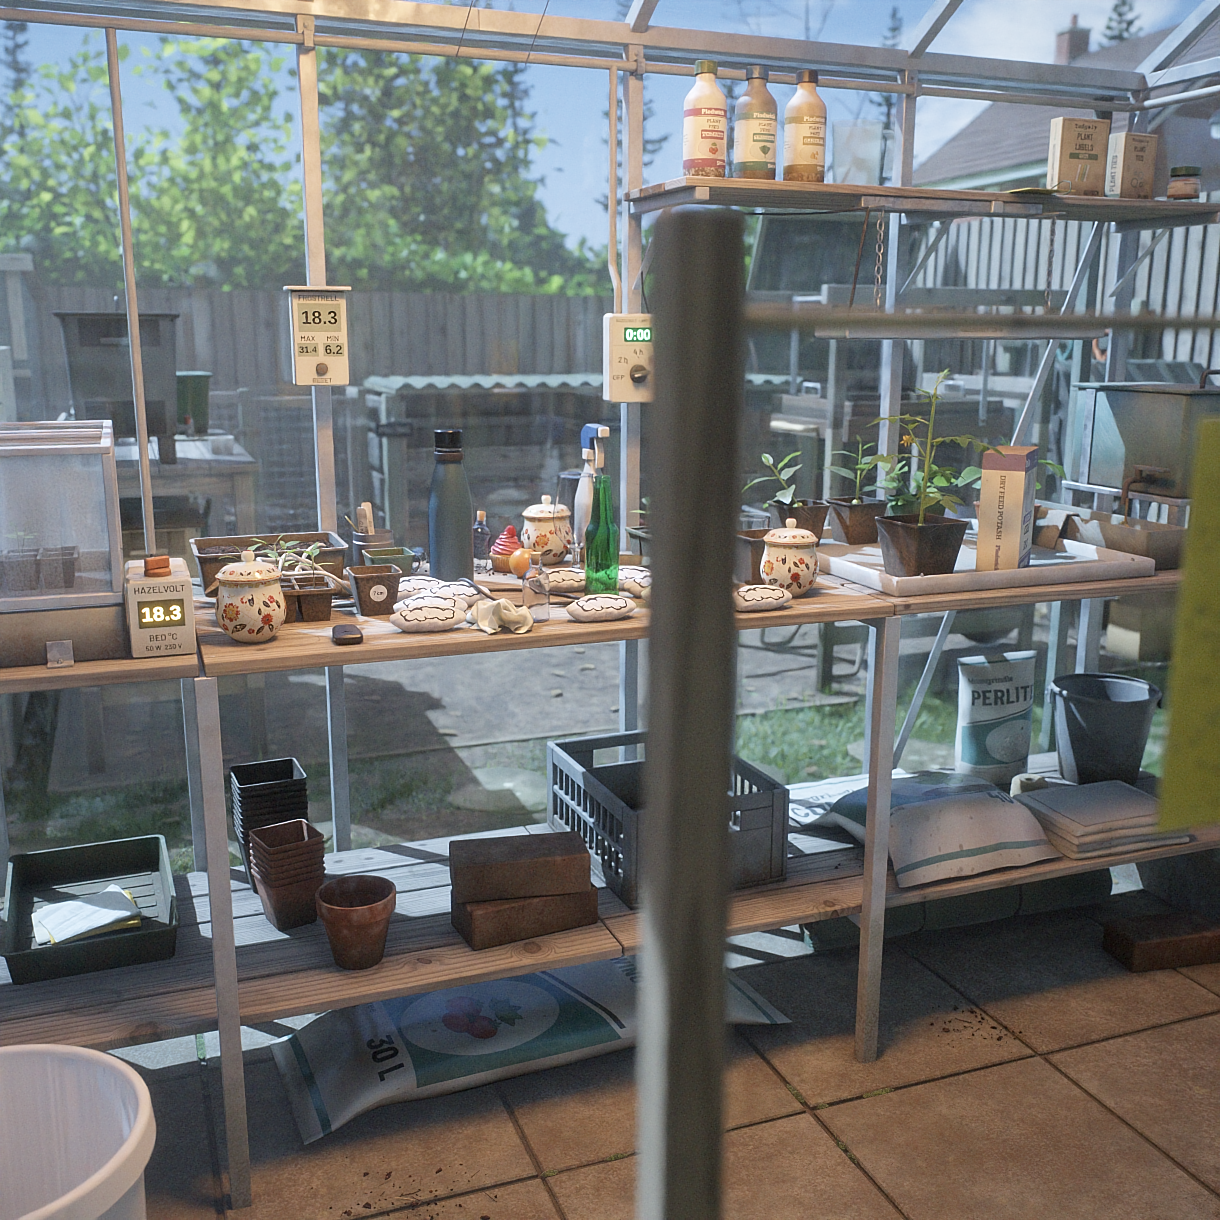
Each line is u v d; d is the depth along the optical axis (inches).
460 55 84.15
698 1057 20.63
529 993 86.88
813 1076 82.89
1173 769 23.89
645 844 20.50
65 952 72.89
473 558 81.24
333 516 88.23
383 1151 75.25
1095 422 99.00
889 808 80.74
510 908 77.11
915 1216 69.99
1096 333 89.69
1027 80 101.09
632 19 87.94
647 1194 21.67
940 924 101.85
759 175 83.52
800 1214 70.03
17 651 62.18
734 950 99.88
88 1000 70.86
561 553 89.40
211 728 64.18
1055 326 20.71
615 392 90.93
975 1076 83.07
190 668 63.36
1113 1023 89.65
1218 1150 75.76
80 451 61.32
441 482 78.97
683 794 19.48
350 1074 78.60
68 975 73.44
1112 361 110.25
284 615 67.57
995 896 102.99
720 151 82.25
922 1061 84.75
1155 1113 79.32
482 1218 69.62
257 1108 79.35
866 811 89.97
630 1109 79.52
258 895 84.08
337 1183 72.41
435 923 80.23
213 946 66.64
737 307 18.12
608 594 73.40
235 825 84.60
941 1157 74.97
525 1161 74.41
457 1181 72.63
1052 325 20.68
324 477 87.45
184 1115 78.66
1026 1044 87.29
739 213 17.83
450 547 79.55
